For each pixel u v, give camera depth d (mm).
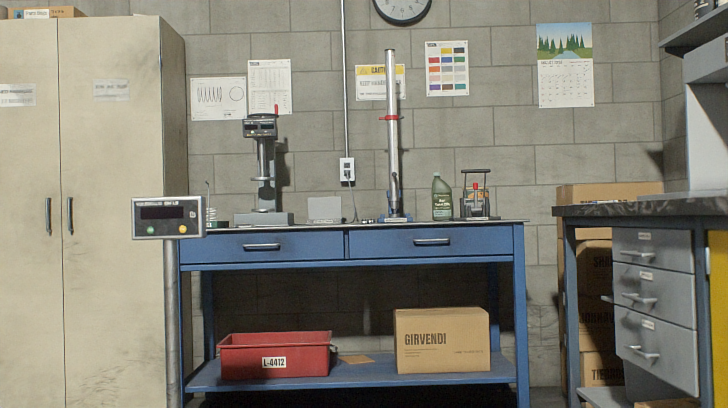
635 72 3656
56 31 3175
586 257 3198
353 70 3649
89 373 3147
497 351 3539
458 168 3643
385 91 3646
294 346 3086
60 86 3170
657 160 3648
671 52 2864
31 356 3148
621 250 2224
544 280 3634
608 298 2555
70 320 3151
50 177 3163
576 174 3645
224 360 3078
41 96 3169
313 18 3654
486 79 3652
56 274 3155
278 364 3082
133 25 3177
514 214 3640
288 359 3084
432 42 3652
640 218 2065
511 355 3626
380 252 2941
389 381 2975
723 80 2220
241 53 3648
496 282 3546
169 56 3328
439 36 3655
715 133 2256
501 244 2944
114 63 3173
